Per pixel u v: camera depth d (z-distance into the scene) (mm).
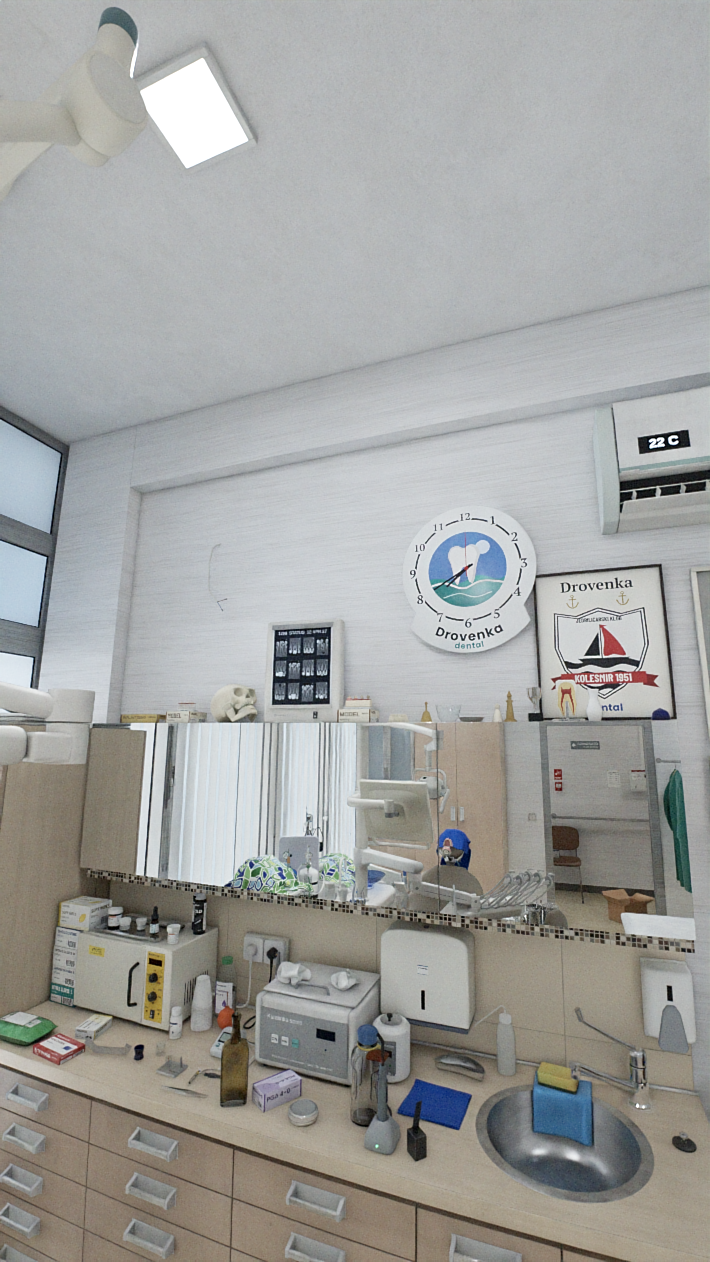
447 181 1442
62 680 2468
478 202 1499
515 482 1952
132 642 2461
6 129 687
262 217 1551
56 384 2302
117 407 2468
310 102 1254
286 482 2317
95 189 1462
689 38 1108
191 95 1222
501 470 1979
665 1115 1349
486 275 1745
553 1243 1056
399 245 1641
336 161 1392
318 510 2232
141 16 1086
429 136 1328
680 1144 1234
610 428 1656
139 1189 1386
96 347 2082
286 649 2004
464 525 1959
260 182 1449
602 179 1424
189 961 1851
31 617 2558
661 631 1677
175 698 2315
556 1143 1415
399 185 1455
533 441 1956
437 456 2083
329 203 1508
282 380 2281
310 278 1766
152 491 2595
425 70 1187
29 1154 1530
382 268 1725
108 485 2599
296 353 2119
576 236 1597
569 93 1224
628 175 1410
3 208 1510
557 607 1805
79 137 790
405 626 2001
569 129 1303
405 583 2000
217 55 1159
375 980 1693
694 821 1562
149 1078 1499
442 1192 1121
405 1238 1145
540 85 1210
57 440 2729
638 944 1422
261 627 2225
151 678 2383
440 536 1984
